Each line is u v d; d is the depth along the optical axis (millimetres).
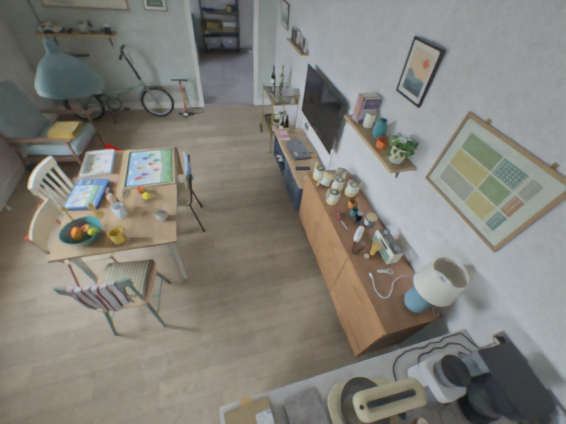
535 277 1106
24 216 2770
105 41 3688
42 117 3130
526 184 1082
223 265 2602
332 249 2098
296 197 2928
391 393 977
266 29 4114
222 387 1923
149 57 3970
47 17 3353
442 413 1196
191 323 2204
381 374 1280
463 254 1428
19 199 2916
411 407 959
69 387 1838
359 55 2099
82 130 3185
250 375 1990
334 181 2246
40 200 2935
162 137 3976
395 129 1812
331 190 2140
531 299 1133
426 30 1458
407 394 941
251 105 4951
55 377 1869
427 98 1515
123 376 1911
